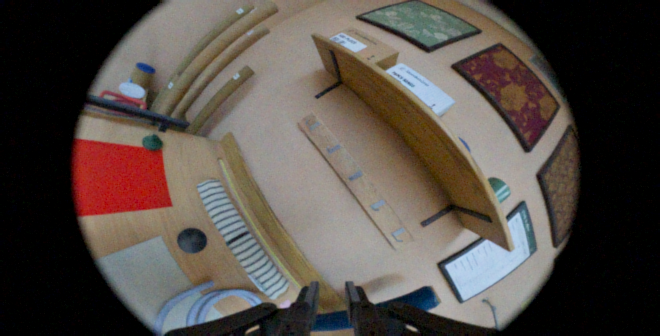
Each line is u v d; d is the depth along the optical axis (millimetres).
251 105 605
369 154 445
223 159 560
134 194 180
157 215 213
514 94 262
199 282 195
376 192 416
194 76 346
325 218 473
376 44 284
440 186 370
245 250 312
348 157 446
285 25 620
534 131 237
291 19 615
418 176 399
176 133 388
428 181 389
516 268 217
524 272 199
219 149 573
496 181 225
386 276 398
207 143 522
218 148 570
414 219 393
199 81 441
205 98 760
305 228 491
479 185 198
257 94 601
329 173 478
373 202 416
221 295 194
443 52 368
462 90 355
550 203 191
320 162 489
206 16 352
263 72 608
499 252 266
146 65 346
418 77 258
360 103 461
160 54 378
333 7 532
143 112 218
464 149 203
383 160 432
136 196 183
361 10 478
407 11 386
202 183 346
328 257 461
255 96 604
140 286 86
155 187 242
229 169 558
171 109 391
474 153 345
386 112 376
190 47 478
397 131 405
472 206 252
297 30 582
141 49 259
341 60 334
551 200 190
